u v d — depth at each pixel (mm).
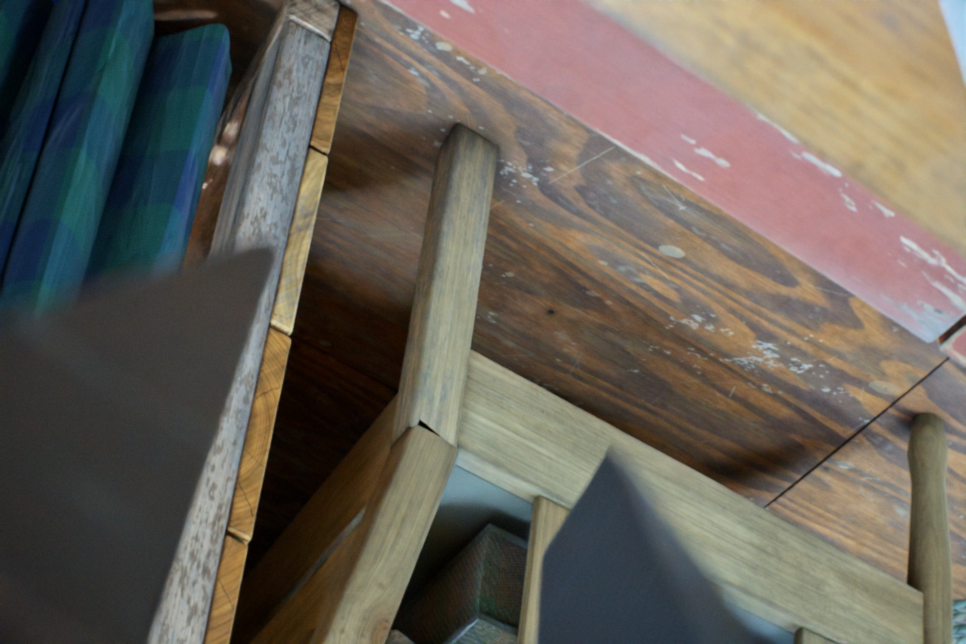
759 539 1543
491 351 1799
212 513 1175
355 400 1909
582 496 122
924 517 1688
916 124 395
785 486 1904
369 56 1498
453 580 1475
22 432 71
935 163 403
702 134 848
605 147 1538
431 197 1537
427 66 1497
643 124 850
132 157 1296
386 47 1487
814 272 1620
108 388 79
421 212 1647
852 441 1819
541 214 1622
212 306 97
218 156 1561
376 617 1275
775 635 1558
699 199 1570
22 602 60
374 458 1514
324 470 2032
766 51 386
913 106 391
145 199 1265
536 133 1539
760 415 1809
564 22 806
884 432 1798
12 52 1301
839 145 405
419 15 818
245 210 1301
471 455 1405
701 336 1723
